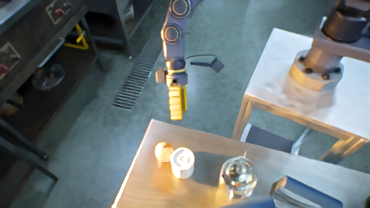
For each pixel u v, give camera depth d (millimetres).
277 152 667
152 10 2620
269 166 644
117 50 2248
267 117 1797
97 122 1787
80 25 2205
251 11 2590
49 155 1638
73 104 1887
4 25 1081
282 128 1740
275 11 2586
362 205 585
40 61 1328
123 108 1975
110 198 1468
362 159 1598
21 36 1192
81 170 1573
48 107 1617
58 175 1556
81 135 1725
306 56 804
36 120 1558
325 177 625
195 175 632
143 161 656
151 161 656
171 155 629
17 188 1247
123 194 605
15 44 1170
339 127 721
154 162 654
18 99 1597
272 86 817
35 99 1658
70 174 1558
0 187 1251
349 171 634
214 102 1883
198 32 2389
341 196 597
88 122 1788
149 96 1925
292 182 486
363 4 588
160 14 2574
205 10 2609
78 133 1735
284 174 631
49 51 1374
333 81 769
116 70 2097
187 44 2285
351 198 595
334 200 467
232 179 538
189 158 588
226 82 2002
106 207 1438
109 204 1447
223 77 2035
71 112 1843
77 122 1789
